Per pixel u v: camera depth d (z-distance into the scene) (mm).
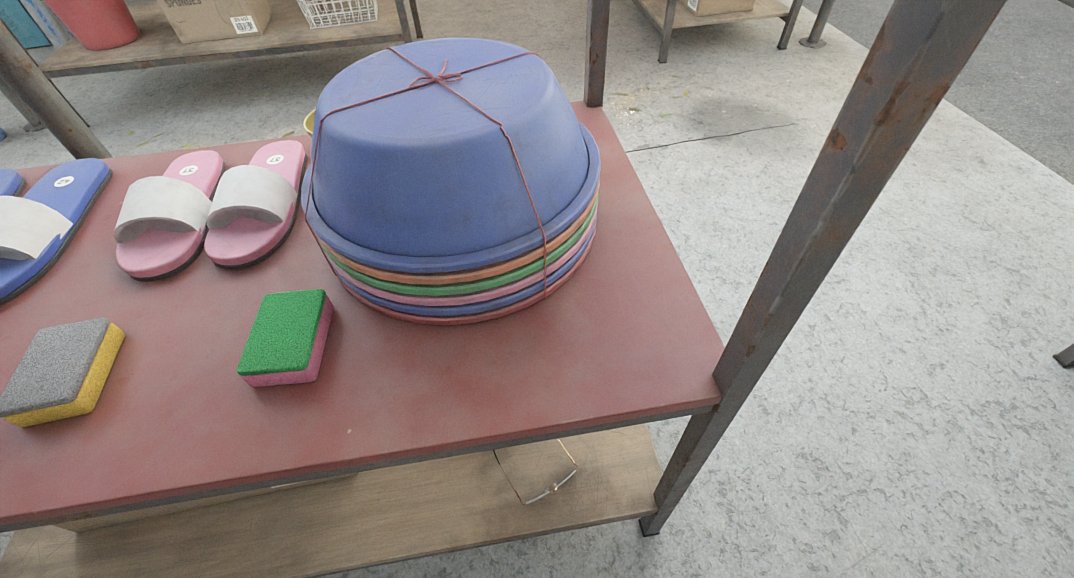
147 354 485
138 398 451
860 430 937
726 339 1092
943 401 970
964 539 805
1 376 474
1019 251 1231
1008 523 818
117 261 552
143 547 701
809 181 270
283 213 590
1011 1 2310
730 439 937
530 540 833
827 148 252
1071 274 1174
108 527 722
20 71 690
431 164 392
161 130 1829
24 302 540
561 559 811
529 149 419
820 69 1932
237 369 432
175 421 434
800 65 1962
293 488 749
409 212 409
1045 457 888
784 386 1007
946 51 195
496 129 400
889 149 231
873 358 1042
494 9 2526
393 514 717
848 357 1047
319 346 468
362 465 421
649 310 495
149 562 687
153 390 456
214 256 550
